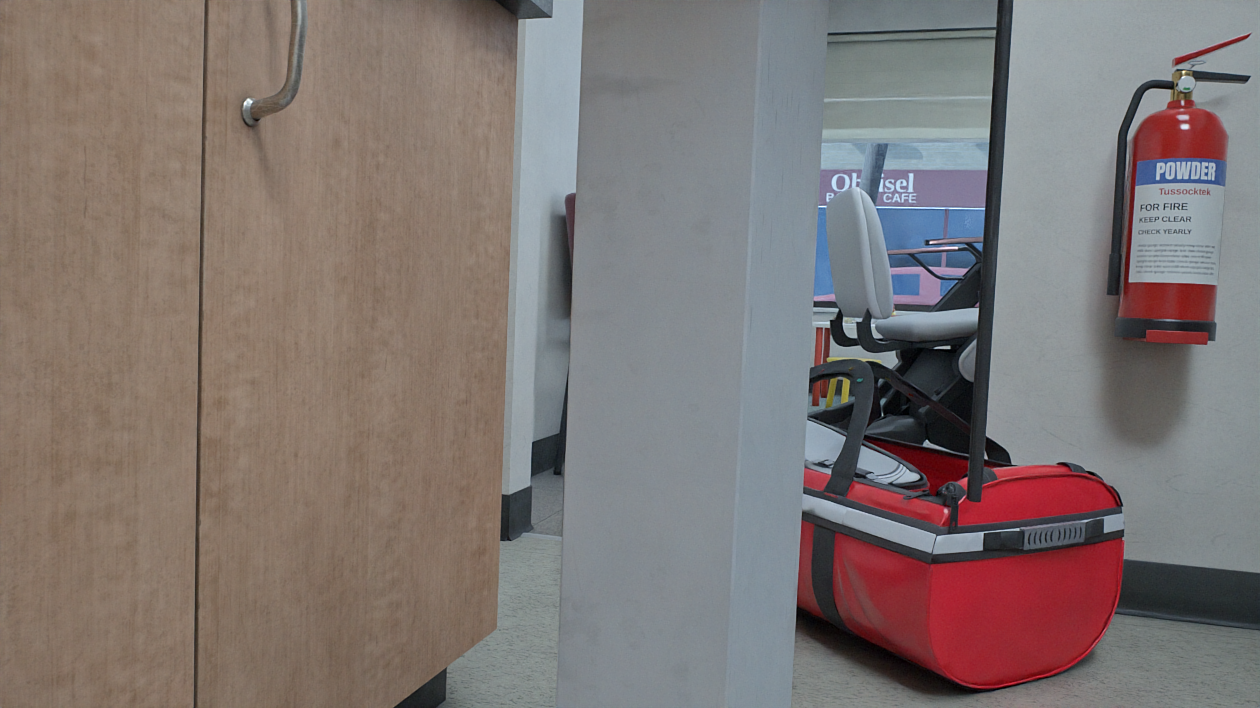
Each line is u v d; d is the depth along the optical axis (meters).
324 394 0.818
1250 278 1.651
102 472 0.593
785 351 0.502
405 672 0.984
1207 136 1.513
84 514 0.582
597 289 0.491
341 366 0.840
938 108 5.895
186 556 0.669
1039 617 1.364
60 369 0.559
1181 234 1.526
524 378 2.113
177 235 0.643
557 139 2.906
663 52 0.469
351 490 0.867
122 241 0.598
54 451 0.558
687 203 0.465
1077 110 1.716
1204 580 1.689
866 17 5.954
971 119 5.844
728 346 0.457
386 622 0.941
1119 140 1.601
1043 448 1.759
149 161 0.615
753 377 0.464
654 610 0.481
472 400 1.100
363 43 0.843
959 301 2.824
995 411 1.779
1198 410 1.683
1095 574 1.427
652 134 0.473
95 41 0.569
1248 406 1.661
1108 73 1.699
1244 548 1.672
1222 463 1.676
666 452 0.475
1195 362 1.681
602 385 0.492
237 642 0.726
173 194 0.637
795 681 1.350
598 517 0.495
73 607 0.578
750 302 0.454
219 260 0.684
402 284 0.933
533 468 2.863
